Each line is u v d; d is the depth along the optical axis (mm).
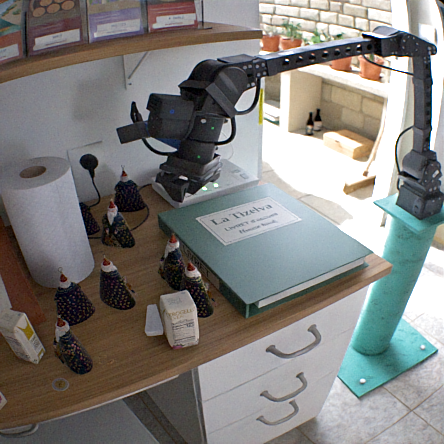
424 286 1766
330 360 992
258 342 754
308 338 851
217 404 824
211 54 981
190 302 596
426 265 1886
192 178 690
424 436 1105
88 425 792
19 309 707
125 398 1338
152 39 668
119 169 1037
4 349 629
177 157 720
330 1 2640
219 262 766
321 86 3142
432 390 1289
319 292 746
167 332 619
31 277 787
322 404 1193
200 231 846
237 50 1009
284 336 791
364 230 2123
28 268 767
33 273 755
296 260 766
